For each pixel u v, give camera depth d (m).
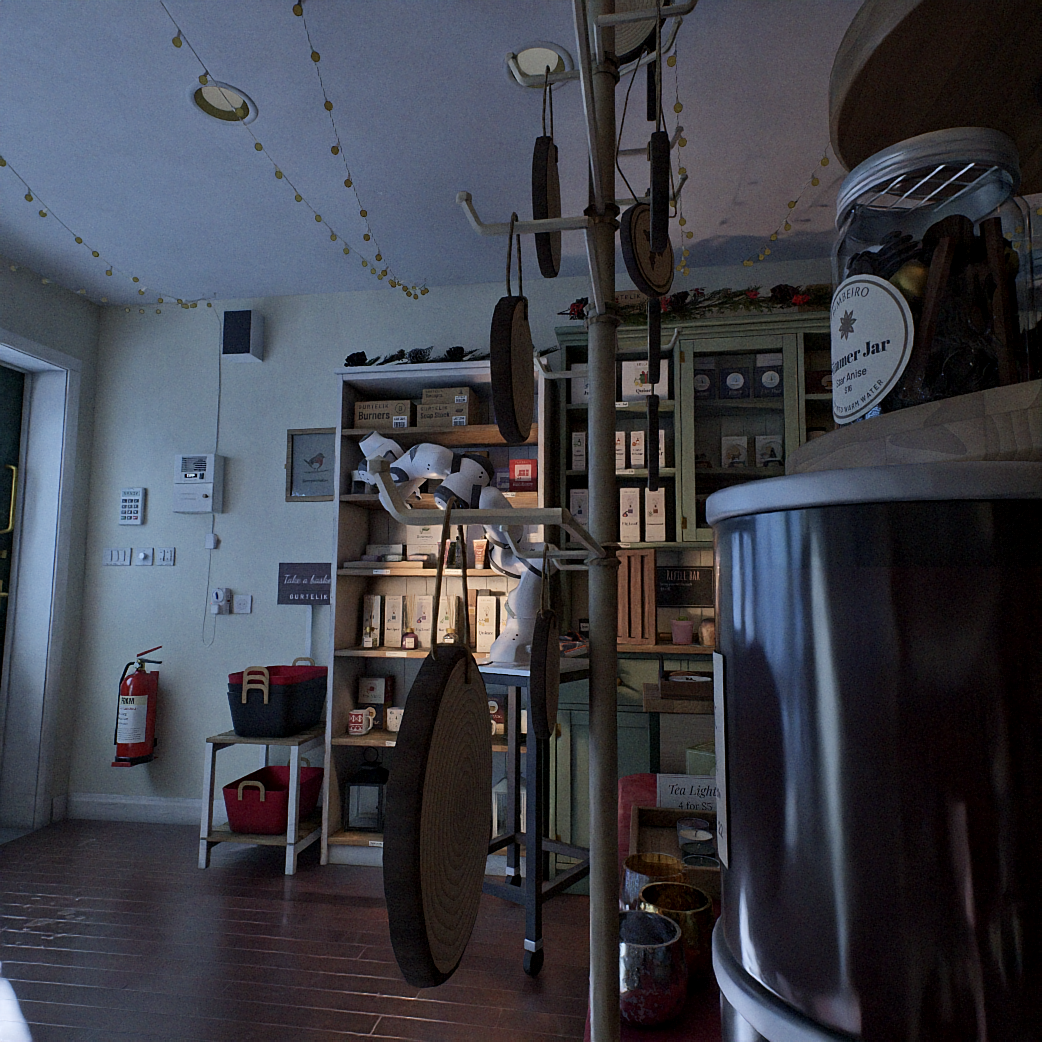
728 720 0.165
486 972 1.983
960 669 0.131
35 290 3.196
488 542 2.880
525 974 1.974
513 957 2.064
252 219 2.715
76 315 3.418
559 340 2.888
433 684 0.169
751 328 2.757
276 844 2.671
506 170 2.384
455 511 0.194
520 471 2.828
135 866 2.740
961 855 0.128
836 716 0.139
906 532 0.136
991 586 0.131
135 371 3.501
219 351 3.427
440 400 2.939
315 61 1.782
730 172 2.391
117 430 3.487
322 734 2.914
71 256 3.043
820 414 2.906
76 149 2.313
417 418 2.934
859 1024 0.133
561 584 2.816
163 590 3.364
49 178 2.477
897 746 0.133
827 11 1.747
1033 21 0.350
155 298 3.459
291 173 2.416
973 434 0.272
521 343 0.285
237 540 3.324
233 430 3.381
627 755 2.482
